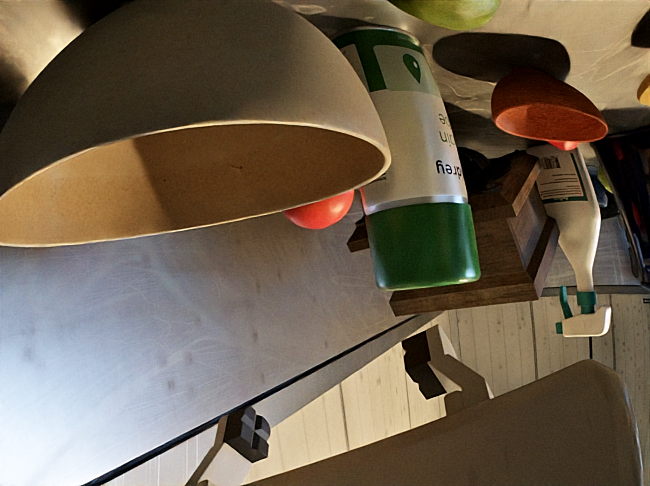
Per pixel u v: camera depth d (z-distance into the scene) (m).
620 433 0.087
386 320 0.975
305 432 0.609
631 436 0.084
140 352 0.363
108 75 0.108
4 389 0.253
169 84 0.109
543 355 1.868
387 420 0.938
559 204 0.511
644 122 0.303
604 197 0.625
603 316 0.508
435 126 0.236
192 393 0.416
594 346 1.742
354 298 0.806
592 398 0.098
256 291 0.522
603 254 1.627
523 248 0.435
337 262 0.747
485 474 0.107
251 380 0.503
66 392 0.297
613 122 0.308
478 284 0.475
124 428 0.343
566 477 0.092
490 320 1.950
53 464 0.283
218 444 0.197
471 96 0.357
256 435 0.202
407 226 0.248
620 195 0.394
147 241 0.373
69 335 0.302
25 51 0.150
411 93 0.231
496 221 0.420
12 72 0.166
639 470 0.078
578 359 1.792
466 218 0.249
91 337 0.319
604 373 0.099
